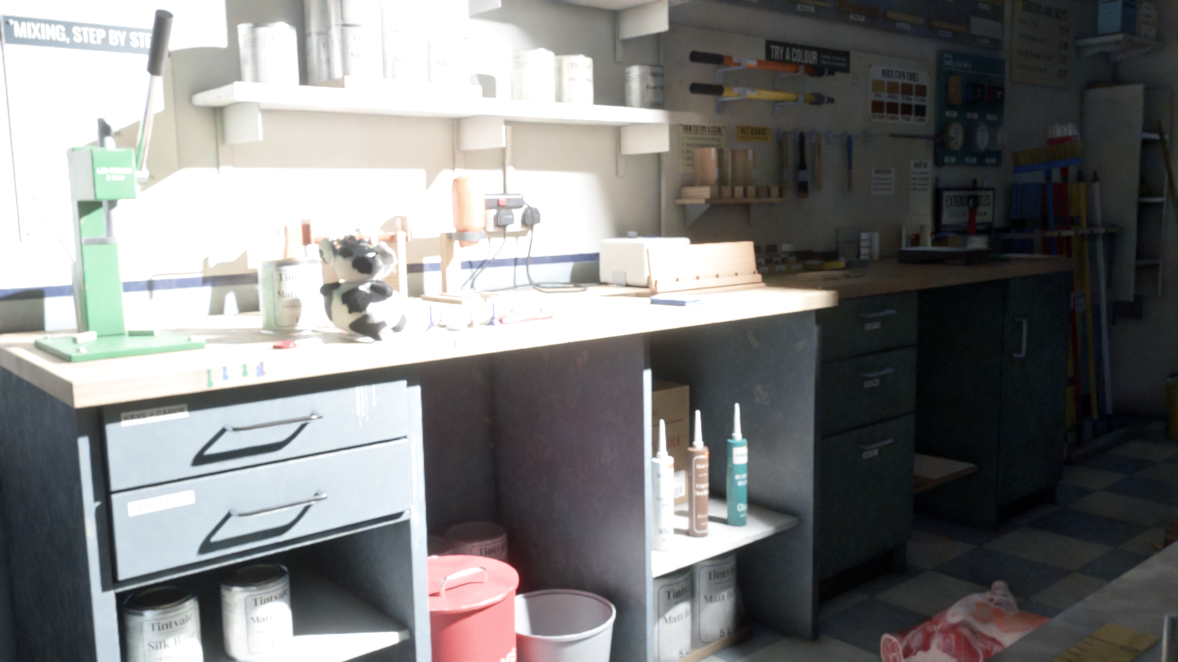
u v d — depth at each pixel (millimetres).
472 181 2257
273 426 1477
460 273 2505
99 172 1523
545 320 1898
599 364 2204
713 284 2395
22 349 1623
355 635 1721
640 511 2147
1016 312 3227
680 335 2759
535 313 1941
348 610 1828
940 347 3391
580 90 2475
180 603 1554
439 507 2472
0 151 1827
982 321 3264
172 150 2020
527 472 2458
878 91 3577
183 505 1436
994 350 3242
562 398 2320
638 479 2142
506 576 1999
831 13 3377
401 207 2379
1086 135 4698
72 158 1610
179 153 2034
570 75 2465
